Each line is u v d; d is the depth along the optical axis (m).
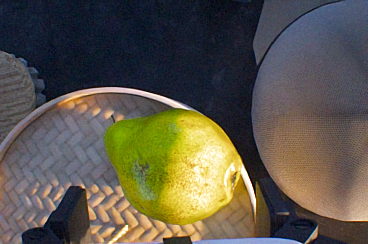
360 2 0.336
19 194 0.327
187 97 0.411
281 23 0.384
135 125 0.278
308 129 0.314
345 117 0.301
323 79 0.308
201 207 0.257
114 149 0.279
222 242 0.145
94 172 0.317
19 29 0.427
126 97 0.319
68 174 0.320
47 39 0.424
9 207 0.328
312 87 0.312
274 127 0.338
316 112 0.309
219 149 0.261
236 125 0.407
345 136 0.304
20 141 0.328
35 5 0.425
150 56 0.414
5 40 0.428
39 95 0.417
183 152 0.255
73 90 0.422
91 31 0.419
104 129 0.318
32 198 0.324
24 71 0.392
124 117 0.318
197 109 0.410
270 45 0.392
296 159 0.327
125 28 0.416
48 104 0.316
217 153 0.259
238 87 0.406
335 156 0.311
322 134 0.310
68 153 0.320
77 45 0.421
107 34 0.418
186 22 0.410
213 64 0.408
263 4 0.402
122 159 0.269
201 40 0.409
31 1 0.425
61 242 0.163
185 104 0.411
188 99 0.411
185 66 0.411
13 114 0.387
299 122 0.318
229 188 0.262
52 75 0.424
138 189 0.259
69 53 0.422
